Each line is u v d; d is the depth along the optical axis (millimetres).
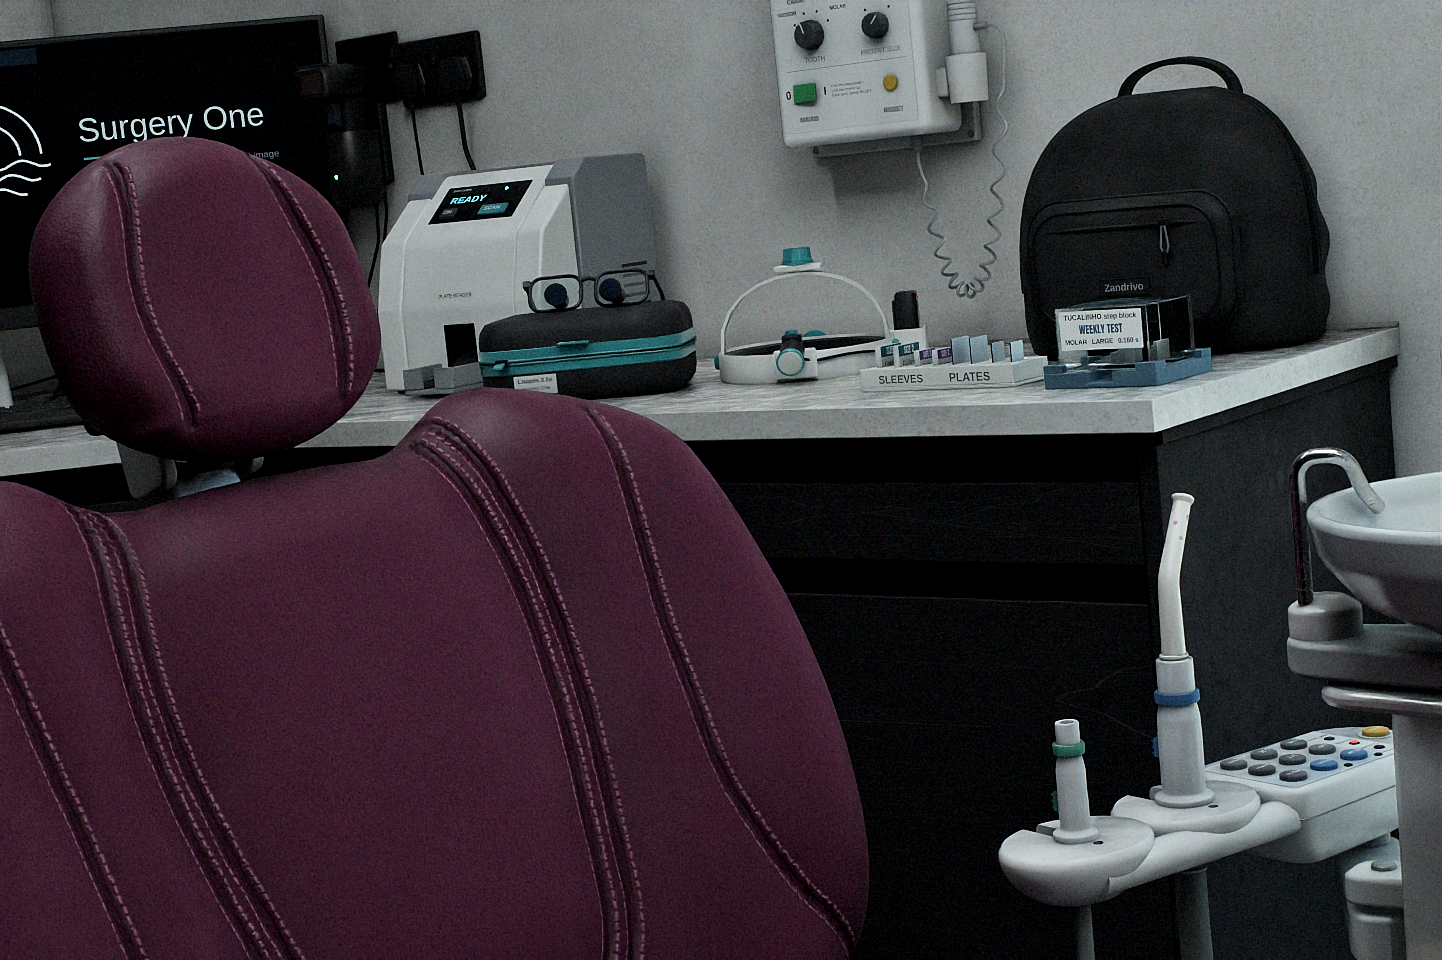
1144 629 1940
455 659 1245
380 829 1164
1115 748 1975
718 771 1344
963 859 2088
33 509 1081
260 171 1260
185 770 1101
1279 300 2193
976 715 2055
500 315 2661
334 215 1281
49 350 1156
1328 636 1299
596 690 1314
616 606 1334
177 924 1044
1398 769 1382
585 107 2898
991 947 2085
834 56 2555
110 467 2560
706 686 1354
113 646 1089
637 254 2795
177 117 3076
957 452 2061
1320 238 2228
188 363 1178
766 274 2771
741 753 1351
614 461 1371
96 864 1023
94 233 1154
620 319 2382
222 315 1202
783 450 2177
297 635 1171
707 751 1342
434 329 2713
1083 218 2234
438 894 1175
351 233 3183
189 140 1230
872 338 2528
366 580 1218
